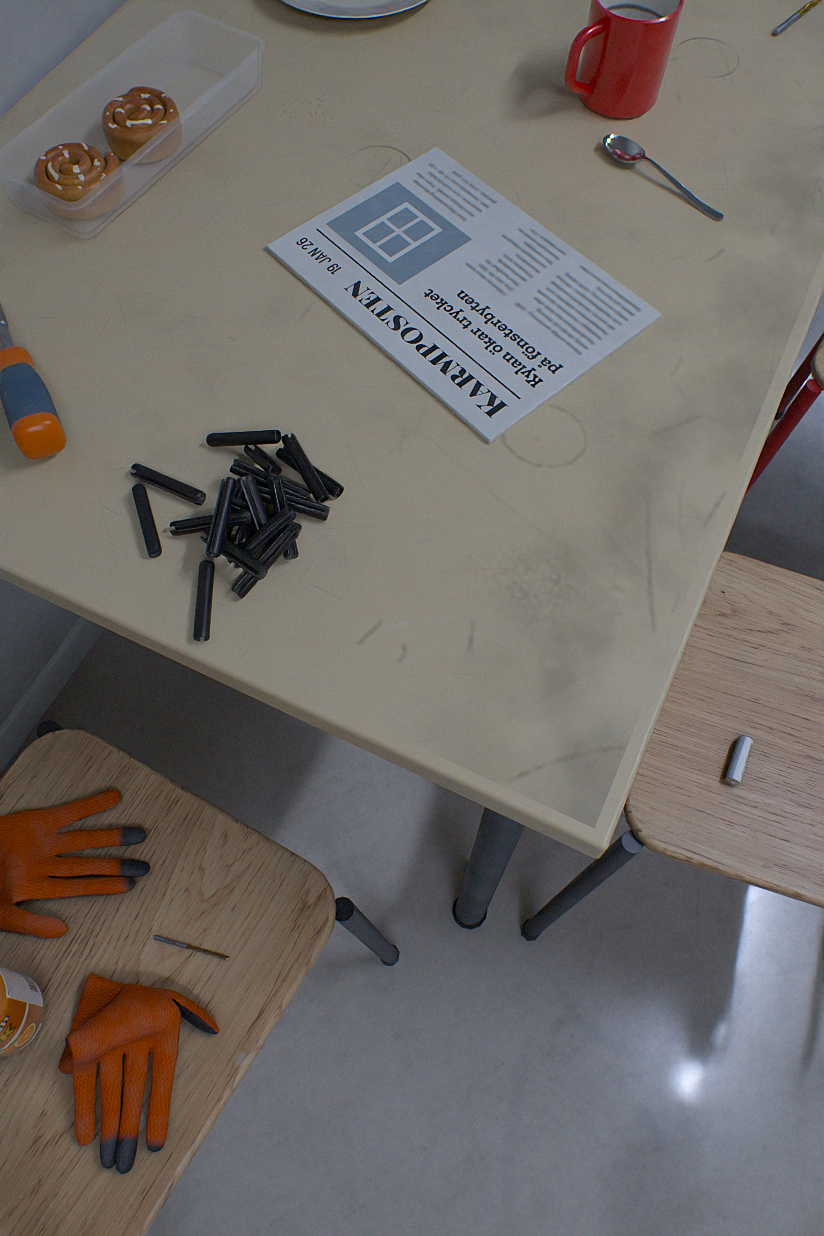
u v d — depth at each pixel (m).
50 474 0.700
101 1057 0.757
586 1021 1.214
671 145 0.884
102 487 0.695
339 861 1.304
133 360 0.752
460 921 1.258
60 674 1.395
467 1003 1.222
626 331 0.767
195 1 0.979
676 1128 1.159
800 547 1.553
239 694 1.418
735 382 0.751
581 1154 1.145
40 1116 0.756
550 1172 1.136
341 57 0.939
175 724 1.394
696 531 0.685
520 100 0.912
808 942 1.264
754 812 0.880
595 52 0.856
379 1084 1.177
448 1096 1.172
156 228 0.823
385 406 0.734
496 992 1.229
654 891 1.292
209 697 1.415
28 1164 0.741
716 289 0.798
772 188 0.858
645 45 0.833
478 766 0.600
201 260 0.805
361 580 0.662
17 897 0.807
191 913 0.831
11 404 0.683
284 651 0.636
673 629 0.648
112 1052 0.762
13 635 1.265
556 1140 1.152
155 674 1.431
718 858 0.860
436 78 0.926
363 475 0.704
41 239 0.814
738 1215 1.118
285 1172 1.132
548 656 0.637
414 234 0.816
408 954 1.249
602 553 0.675
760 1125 1.162
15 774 0.887
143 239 0.816
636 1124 1.161
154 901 0.835
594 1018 1.216
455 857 1.309
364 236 0.814
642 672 0.632
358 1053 1.193
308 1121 1.157
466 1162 1.139
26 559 0.666
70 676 1.425
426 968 1.241
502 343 0.759
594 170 0.866
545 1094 1.175
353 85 0.919
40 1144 0.747
